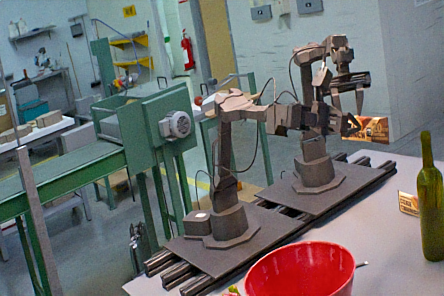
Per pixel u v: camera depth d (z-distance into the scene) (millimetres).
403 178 2065
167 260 1916
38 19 11309
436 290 1381
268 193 2150
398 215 1808
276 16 6293
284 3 5995
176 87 3739
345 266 1359
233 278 1727
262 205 2122
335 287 1395
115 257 4502
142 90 4061
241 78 7256
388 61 5094
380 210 1878
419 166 2125
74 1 11699
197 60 8167
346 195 1937
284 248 1452
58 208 5343
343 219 1893
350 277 1233
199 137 7333
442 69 5564
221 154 1776
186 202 3874
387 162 2128
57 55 11588
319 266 1433
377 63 5149
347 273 1348
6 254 5029
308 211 1902
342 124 1374
